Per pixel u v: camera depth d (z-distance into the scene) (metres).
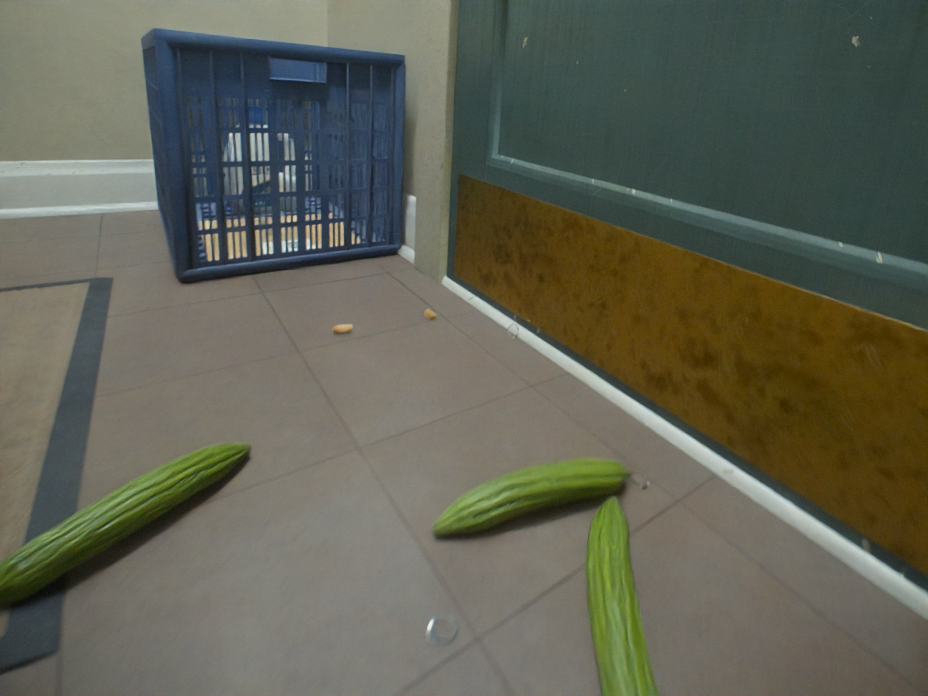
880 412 0.408
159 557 0.391
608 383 0.654
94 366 0.625
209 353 0.677
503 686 0.324
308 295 0.880
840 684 0.339
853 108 0.416
